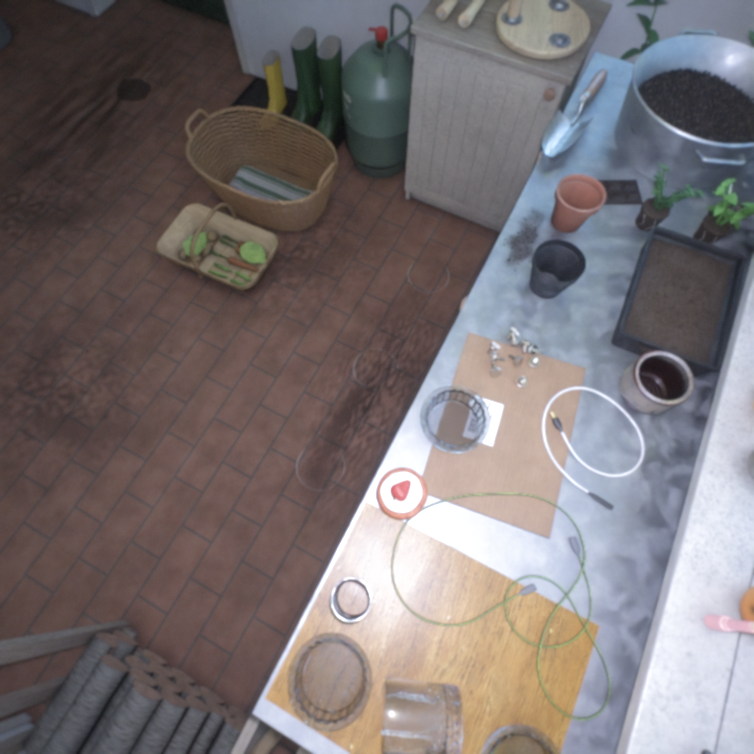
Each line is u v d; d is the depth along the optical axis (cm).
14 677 141.7
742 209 87.3
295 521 157.7
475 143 164.8
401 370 177.6
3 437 169.1
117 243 200.0
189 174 213.8
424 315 186.2
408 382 175.8
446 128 165.3
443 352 86.7
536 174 102.2
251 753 86.0
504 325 88.7
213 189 192.6
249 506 159.6
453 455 79.2
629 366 80.1
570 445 80.2
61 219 204.9
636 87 93.3
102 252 198.4
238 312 187.3
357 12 185.8
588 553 73.8
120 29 251.3
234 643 144.6
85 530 157.1
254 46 223.0
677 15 140.6
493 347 85.0
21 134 223.7
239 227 192.8
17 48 246.3
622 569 72.9
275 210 183.6
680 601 61.9
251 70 236.1
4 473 164.3
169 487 162.2
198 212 196.0
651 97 99.8
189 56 243.1
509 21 137.3
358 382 176.0
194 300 189.5
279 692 67.1
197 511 159.1
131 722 108.8
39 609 148.4
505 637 69.5
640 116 93.9
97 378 177.3
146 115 227.7
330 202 207.4
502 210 184.4
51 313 187.7
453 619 70.4
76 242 200.4
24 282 193.2
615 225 97.1
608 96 110.8
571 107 109.6
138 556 154.0
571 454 79.6
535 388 83.6
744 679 58.6
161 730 112.6
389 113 179.5
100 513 159.1
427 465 78.6
